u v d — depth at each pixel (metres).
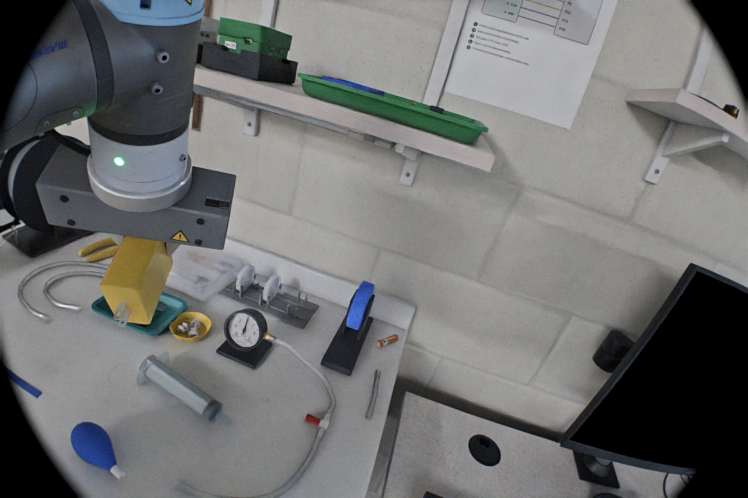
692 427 0.413
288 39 0.449
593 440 0.457
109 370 0.453
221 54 0.398
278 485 0.390
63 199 0.213
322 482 0.409
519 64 0.515
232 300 0.665
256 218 0.730
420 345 0.755
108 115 0.171
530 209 0.594
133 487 0.333
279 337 0.614
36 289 0.528
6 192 0.560
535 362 0.705
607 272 0.602
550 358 0.695
